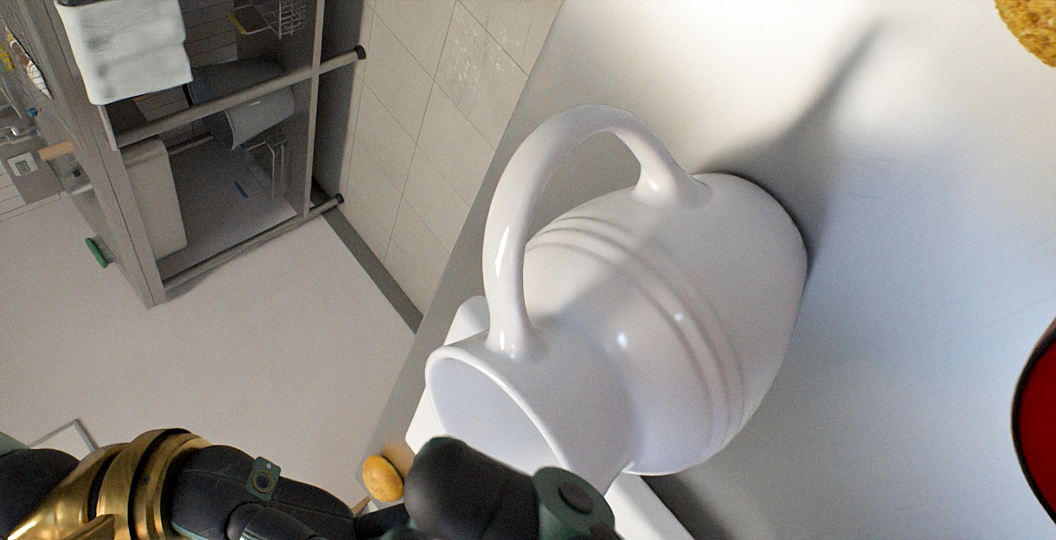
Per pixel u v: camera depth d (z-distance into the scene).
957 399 0.251
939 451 0.268
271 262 2.705
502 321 0.196
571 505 0.082
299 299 2.670
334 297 2.722
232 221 2.734
